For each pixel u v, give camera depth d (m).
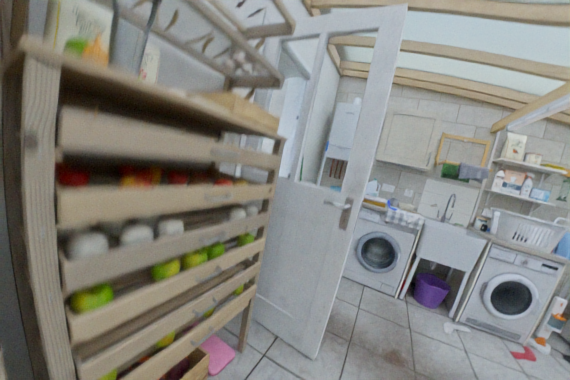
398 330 1.587
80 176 0.429
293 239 1.223
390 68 0.898
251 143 1.347
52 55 0.240
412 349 1.403
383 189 2.551
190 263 0.656
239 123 0.647
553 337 1.717
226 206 1.074
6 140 0.413
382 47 0.908
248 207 0.919
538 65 1.289
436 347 1.448
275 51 1.218
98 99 0.583
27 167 0.255
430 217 2.359
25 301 0.506
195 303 0.656
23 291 0.499
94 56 0.304
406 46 1.696
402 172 2.469
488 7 1.031
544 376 1.242
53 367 0.328
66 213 0.303
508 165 1.978
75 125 0.286
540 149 1.831
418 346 1.438
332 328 1.490
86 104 0.558
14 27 0.352
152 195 0.441
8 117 0.406
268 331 1.350
